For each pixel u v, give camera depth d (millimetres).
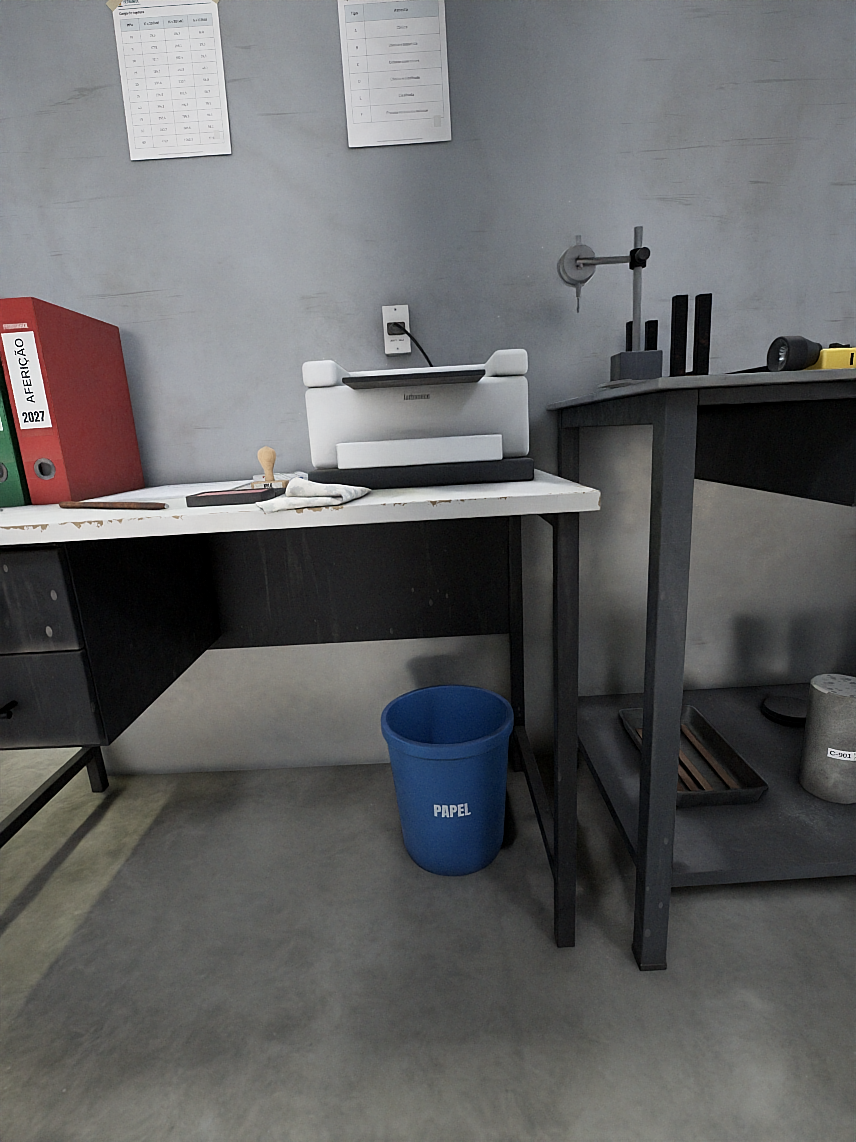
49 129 1151
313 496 739
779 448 882
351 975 909
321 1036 816
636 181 1181
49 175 1172
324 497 731
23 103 1139
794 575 1388
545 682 1453
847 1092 701
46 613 799
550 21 1111
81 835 1280
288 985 897
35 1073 779
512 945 947
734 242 1210
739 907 991
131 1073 776
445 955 936
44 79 1130
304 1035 818
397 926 997
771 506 1347
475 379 857
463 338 1255
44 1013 867
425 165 1173
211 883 1119
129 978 921
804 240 1209
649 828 822
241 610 1333
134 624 963
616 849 1149
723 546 1370
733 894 1019
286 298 1233
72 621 803
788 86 1139
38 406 981
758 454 941
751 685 1458
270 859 1177
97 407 1119
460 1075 754
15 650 812
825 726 956
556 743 852
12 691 828
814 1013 802
